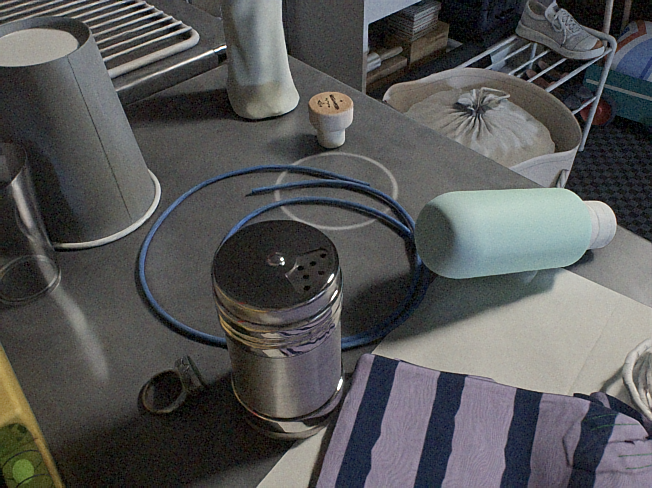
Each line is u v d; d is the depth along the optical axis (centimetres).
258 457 27.8
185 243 37.9
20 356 31.9
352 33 165.3
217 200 40.8
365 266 36.3
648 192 190.5
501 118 129.6
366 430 27.8
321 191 41.3
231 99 48.3
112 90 35.5
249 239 24.6
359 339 32.0
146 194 39.5
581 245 33.2
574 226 32.7
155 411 29.1
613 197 189.0
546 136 132.3
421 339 32.3
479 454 27.0
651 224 180.0
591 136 212.5
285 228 25.0
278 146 45.1
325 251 24.1
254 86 46.4
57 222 36.7
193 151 44.8
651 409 28.3
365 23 160.8
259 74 45.8
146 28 59.5
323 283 22.8
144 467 27.5
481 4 217.9
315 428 28.2
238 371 26.0
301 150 44.7
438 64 207.6
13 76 31.1
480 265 30.5
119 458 27.8
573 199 33.4
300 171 42.9
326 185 41.8
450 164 43.3
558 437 26.8
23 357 31.9
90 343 32.5
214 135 46.3
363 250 37.2
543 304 33.9
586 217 33.1
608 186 192.8
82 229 37.1
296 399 26.1
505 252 30.8
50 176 34.7
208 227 38.9
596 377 30.5
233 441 28.4
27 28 35.2
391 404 28.7
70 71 32.1
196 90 51.0
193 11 62.2
